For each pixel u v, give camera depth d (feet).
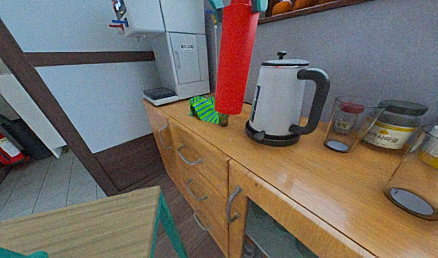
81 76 2.432
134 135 3.407
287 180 0.926
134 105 3.168
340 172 0.972
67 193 3.877
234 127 1.626
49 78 2.200
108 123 2.952
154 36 2.411
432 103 1.090
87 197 3.743
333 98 1.554
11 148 4.514
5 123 4.622
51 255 0.761
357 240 0.621
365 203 0.770
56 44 2.129
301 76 0.991
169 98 2.464
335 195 0.818
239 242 1.573
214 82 3.052
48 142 4.947
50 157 5.358
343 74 1.420
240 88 0.736
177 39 2.188
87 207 1.003
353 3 1.185
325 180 0.916
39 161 5.165
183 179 2.698
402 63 1.128
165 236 2.868
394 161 1.050
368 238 0.626
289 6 1.698
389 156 1.100
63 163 5.019
